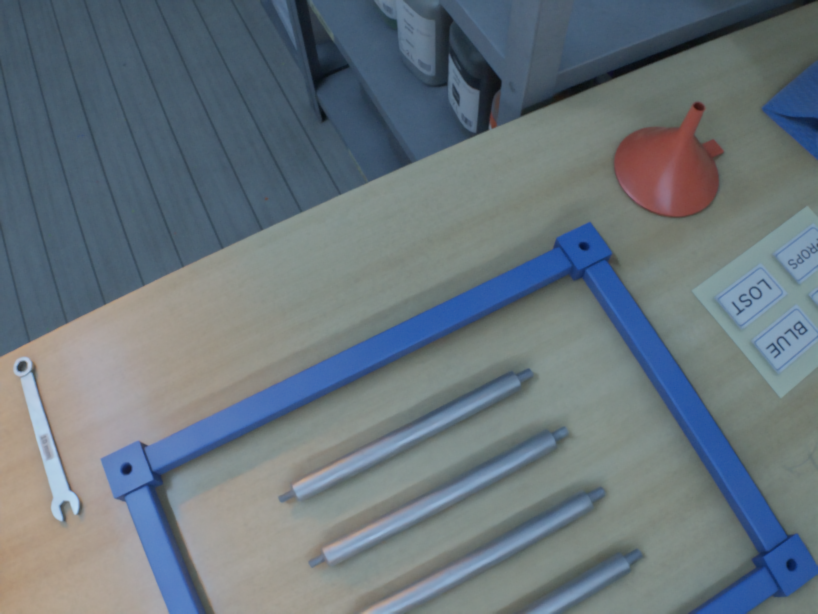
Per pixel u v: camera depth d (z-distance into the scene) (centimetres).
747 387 50.4
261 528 47.1
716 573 45.2
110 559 46.1
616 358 51.5
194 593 44.3
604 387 50.7
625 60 63.2
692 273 54.2
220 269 55.0
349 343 52.4
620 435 49.2
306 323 53.0
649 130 57.4
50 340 52.8
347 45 113.8
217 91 173.9
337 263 55.0
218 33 182.3
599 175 57.9
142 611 44.7
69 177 164.6
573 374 51.1
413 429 48.1
